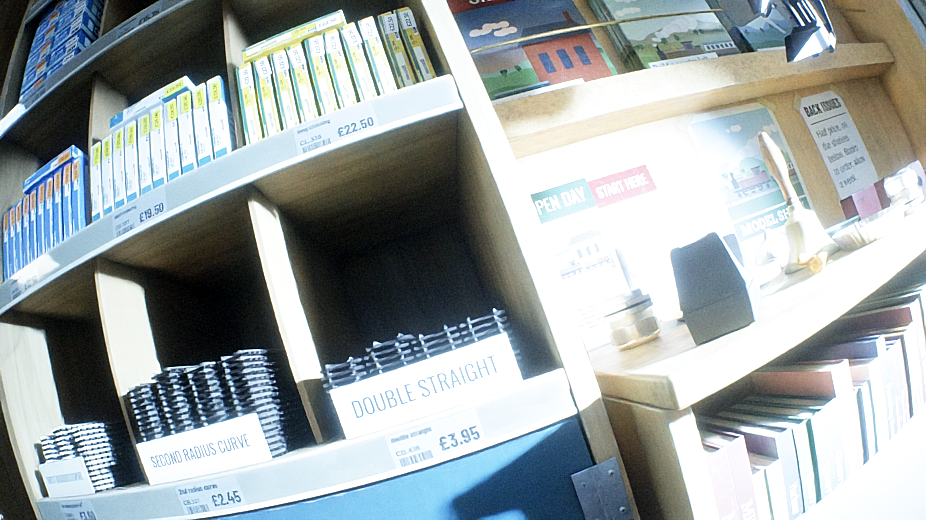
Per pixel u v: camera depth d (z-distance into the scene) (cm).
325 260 59.9
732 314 29.8
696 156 74.4
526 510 30.7
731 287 29.6
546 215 65.9
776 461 33.6
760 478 33.5
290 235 45.8
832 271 33.2
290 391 37.3
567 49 71.6
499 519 30.5
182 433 30.9
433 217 66.0
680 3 74.6
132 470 35.3
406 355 35.8
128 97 46.6
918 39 61.6
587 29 72.7
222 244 47.0
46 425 35.3
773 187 74.2
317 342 43.0
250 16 45.2
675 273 31.3
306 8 48.1
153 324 43.4
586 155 73.6
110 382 52.6
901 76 73.6
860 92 80.1
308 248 52.2
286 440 34.5
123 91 45.0
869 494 14.0
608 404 39.0
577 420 31.9
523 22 72.7
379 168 44.6
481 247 53.9
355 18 53.3
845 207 58.8
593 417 32.0
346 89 37.7
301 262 47.0
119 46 38.0
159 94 36.7
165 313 46.9
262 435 31.3
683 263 31.0
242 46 44.0
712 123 75.6
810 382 38.6
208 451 30.8
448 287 69.5
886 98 80.8
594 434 31.8
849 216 58.3
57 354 42.1
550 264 33.6
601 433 31.8
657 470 31.0
